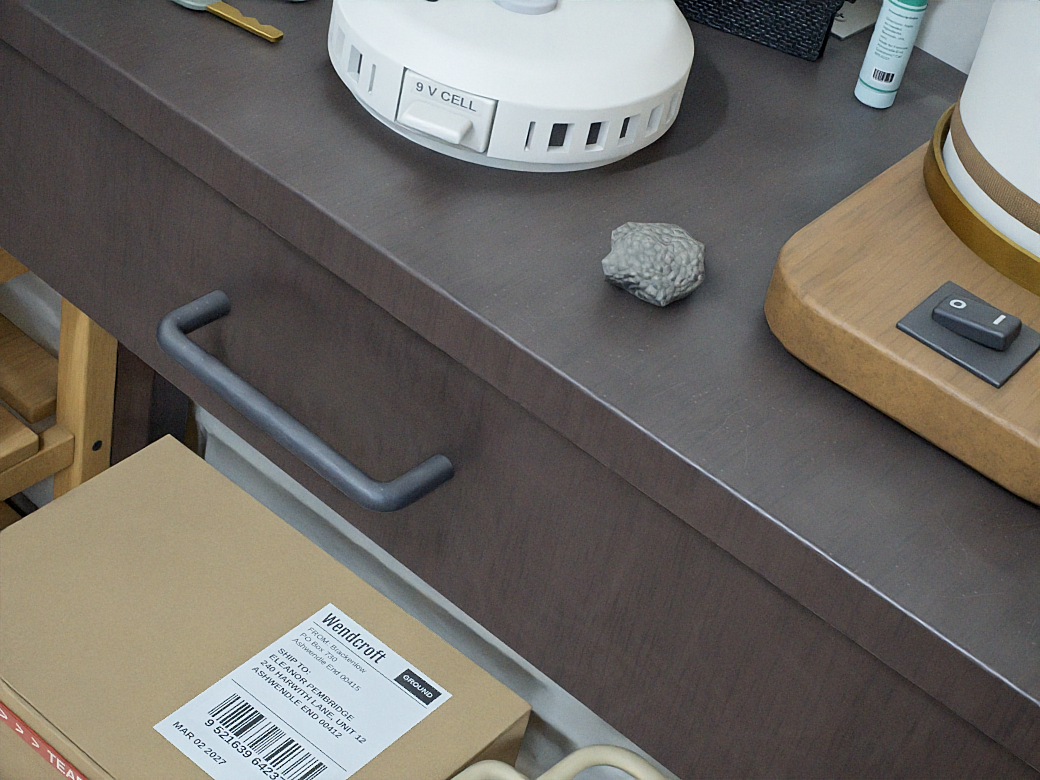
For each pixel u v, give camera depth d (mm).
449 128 629
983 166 614
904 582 529
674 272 599
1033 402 563
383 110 652
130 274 728
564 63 637
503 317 590
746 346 602
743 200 668
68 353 1276
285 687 1054
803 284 588
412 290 603
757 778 607
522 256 617
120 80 662
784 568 545
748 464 557
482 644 1178
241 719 1030
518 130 638
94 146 711
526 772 1201
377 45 643
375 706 1055
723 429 567
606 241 632
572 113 637
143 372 1204
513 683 1173
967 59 795
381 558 1212
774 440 568
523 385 587
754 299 622
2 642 1039
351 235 612
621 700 636
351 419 672
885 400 578
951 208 627
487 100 632
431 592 1191
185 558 1116
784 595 567
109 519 1128
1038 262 602
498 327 586
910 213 631
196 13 700
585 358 581
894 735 560
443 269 603
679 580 594
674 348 594
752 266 637
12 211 768
